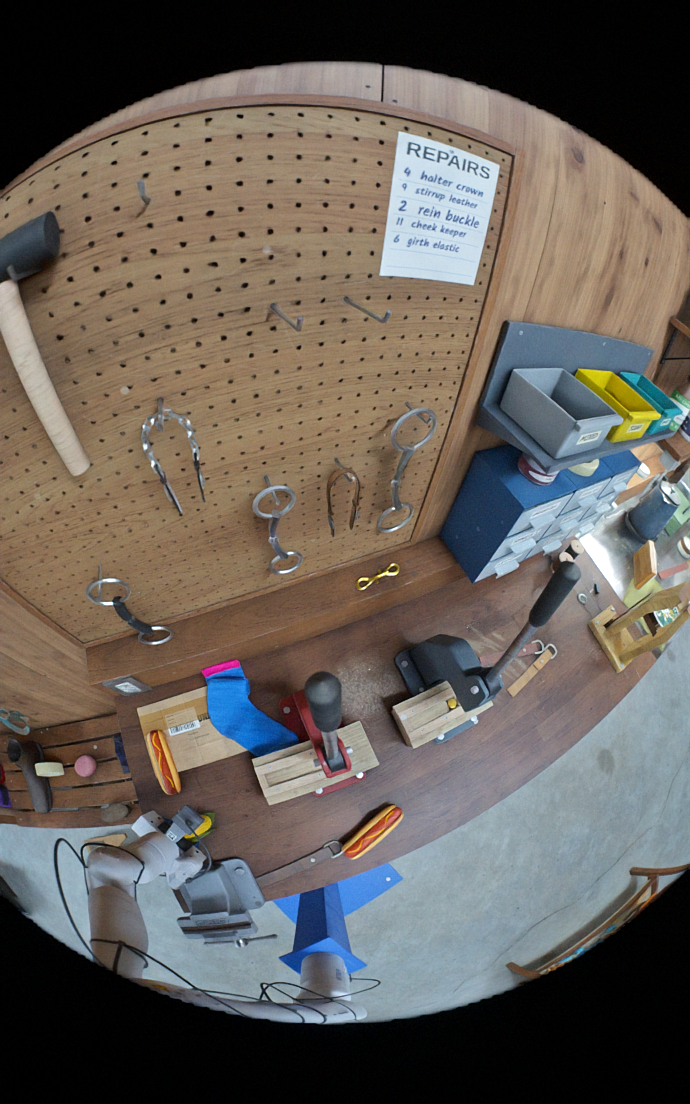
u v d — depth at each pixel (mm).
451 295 337
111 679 616
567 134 115
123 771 922
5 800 819
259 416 390
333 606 742
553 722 690
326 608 739
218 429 381
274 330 315
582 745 1376
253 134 140
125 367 276
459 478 700
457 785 620
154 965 563
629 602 881
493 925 833
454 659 584
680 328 464
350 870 512
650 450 1118
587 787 1233
